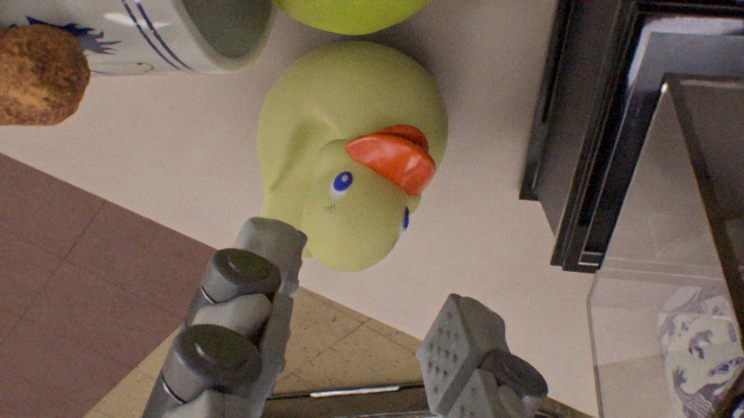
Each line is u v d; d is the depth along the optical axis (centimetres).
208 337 9.8
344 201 20.0
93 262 157.6
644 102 20.2
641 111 20.4
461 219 31.1
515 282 33.6
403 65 23.1
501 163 28.6
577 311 34.6
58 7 14.6
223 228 33.3
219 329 10.2
